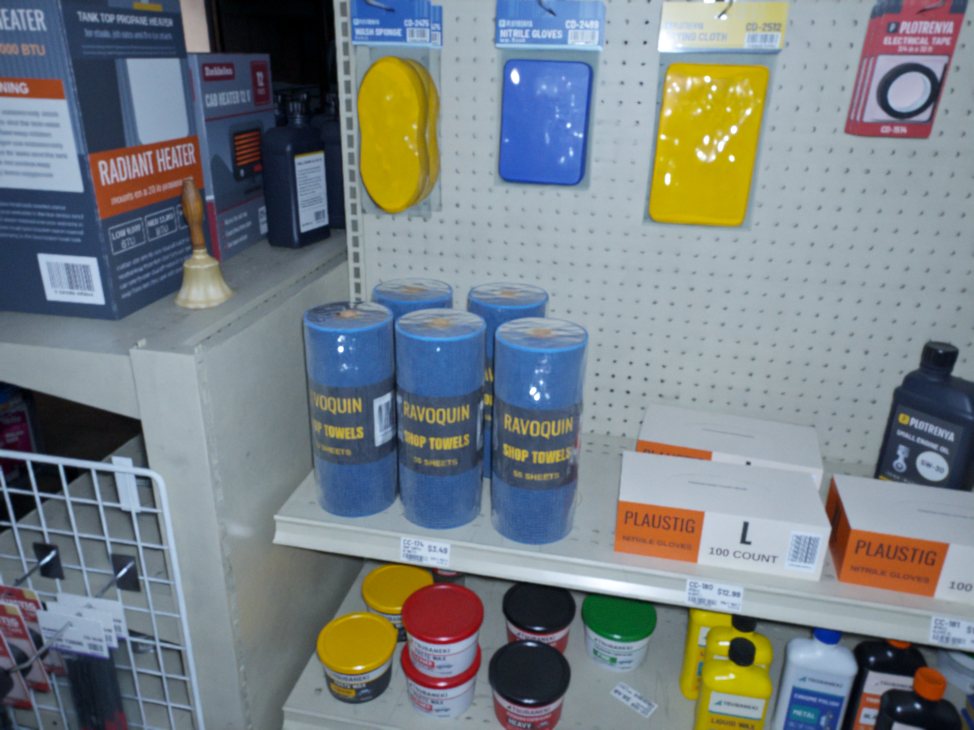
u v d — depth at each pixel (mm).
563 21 904
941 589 864
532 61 921
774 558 893
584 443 1192
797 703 1007
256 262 1198
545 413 873
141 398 826
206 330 880
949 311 1045
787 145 1009
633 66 1011
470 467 953
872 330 1076
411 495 966
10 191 892
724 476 963
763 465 1008
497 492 948
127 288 945
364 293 1214
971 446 936
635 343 1156
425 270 1183
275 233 1281
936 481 970
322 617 1245
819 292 1071
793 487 942
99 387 856
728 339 1124
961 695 1131
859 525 869
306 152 1251
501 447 916
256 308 1052
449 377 889
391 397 966
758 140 919
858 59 956
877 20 846
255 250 1267
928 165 984
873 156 993
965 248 1012
